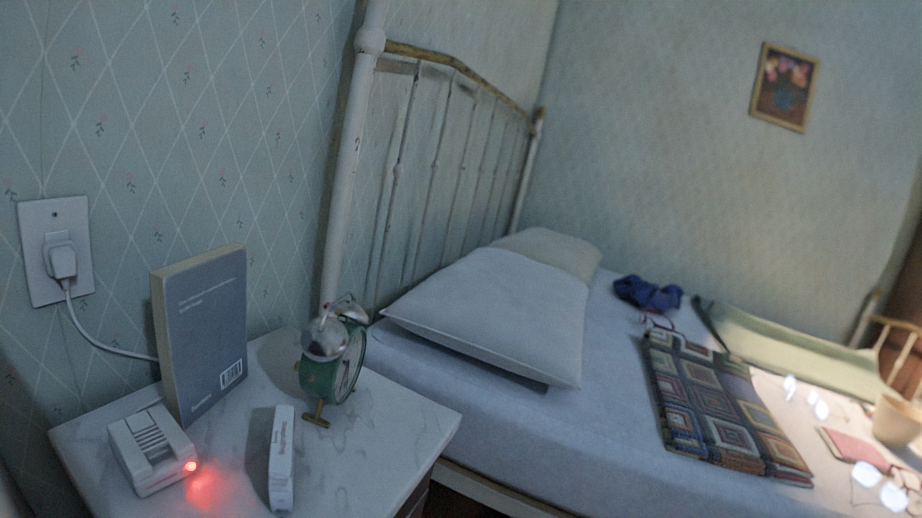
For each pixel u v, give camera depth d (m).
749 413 0.669
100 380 0.356
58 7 0.210
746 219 1.517
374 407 0.503
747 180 1.482
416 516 0.561
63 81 0.241
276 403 0.457
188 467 0.307
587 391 0.710
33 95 0.220
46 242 0.266
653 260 1.747
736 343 1.078
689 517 0.505
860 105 1.160
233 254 0.405
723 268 1.605
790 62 1.267
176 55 0.340
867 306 1.294
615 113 1.685
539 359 0.645
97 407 0.356
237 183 0.489
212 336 0.394
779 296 1.500
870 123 1.153
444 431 0.488
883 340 1.192
